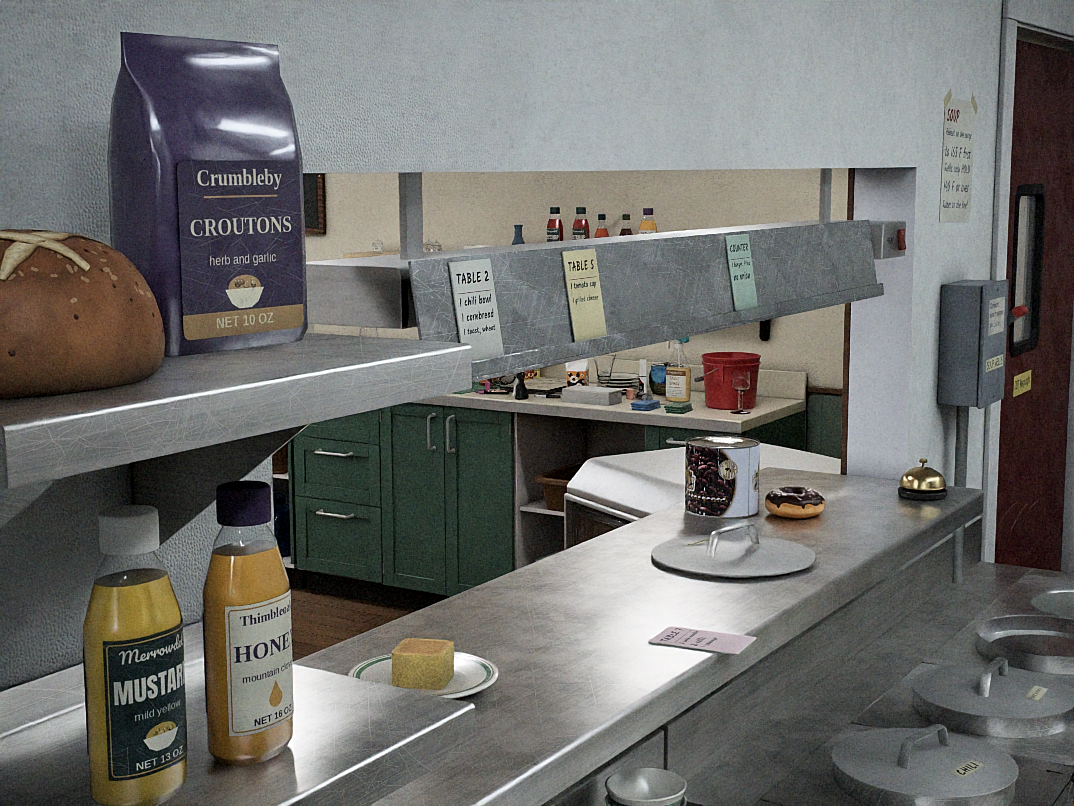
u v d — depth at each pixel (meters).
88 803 1.048
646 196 5.975
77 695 1.231
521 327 1.681
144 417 0.909
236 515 1.091
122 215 1.117
